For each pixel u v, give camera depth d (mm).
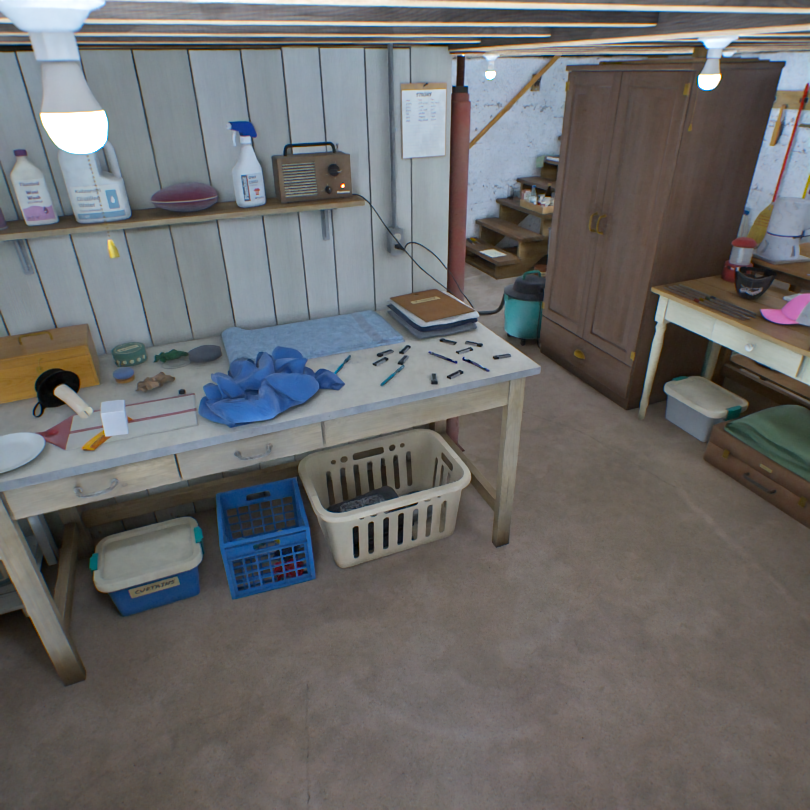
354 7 1060
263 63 1959
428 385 1938
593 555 2428
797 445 2614
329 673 1973
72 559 2199
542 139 6030
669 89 2688
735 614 2157
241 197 1980
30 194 1775
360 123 2165
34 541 2368
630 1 839
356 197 2133
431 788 1653
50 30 557
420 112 2224
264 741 1777
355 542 2370
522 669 1975
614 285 3280
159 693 1920
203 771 1704
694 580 2302
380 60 2092
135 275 2150
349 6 1057
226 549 2126
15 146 1809
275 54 1960
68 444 1658
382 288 2511
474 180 5959
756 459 2709
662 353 3325
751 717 1818
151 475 1692
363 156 2224
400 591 2277
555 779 1669
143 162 1959
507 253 5680
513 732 1789
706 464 2965
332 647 2062
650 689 1904
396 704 1873
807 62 4825
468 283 5500
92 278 2063
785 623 2119
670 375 3441
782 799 1614
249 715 1849
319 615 2184
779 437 2691
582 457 3035
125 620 2178
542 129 5980
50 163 1863
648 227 2971
